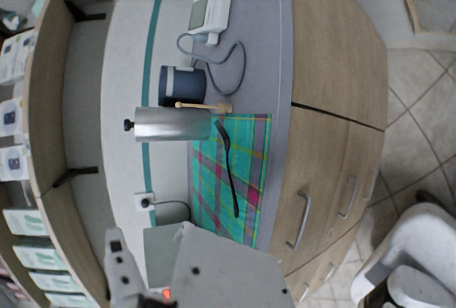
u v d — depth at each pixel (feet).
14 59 0.486
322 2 0.736
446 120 1.026
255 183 0.870
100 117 1.623
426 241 0.798
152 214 2.245
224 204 1.250
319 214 1.257
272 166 0.757
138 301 0.175
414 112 1.526
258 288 0.279
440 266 0.552
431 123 1.281
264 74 0.735
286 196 0.961
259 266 0.350
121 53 1.521
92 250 1.808
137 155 1.965
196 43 1.733
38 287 0.989
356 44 1.025
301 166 0.958
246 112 0.906
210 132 1.402
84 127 1.547
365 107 1.288
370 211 2.346
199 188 1.836
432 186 1.315
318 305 3.134
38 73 0.711
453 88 0.784
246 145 0.926
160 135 1.222
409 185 1.698
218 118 1.245
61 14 0.690
